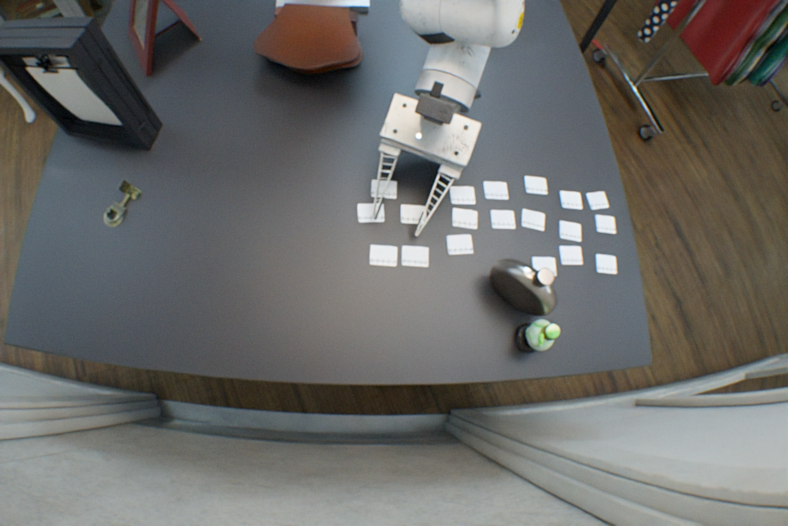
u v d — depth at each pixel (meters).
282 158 0.590
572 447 0.487
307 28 0.603
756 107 1.639
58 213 0.556
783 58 0.994
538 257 0.538
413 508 0.465
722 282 1.271
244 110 0.622
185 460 0.645
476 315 0.509
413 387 1.166
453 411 1.106
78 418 0.711
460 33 0.413
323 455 0.798
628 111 1.559
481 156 0.594
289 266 0.532
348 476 0.633
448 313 0.510
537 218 0.557
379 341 0.497
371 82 0.642
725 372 1.065
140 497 0.416
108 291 0.514
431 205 0.565
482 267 0.533
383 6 0.713
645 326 0.499
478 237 0.548
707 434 0.415
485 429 0.810
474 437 0.839
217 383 1.162
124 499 0.395
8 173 1.428
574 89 0.649
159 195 0.568
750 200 1.412
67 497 0.348
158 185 0.574
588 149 0.604
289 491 0.531
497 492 0.506
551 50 0.683
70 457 0.509
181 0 0.728
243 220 0.554
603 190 0.577
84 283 0.517
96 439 0.672
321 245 0.542
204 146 0.598
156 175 0.580
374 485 0.579
